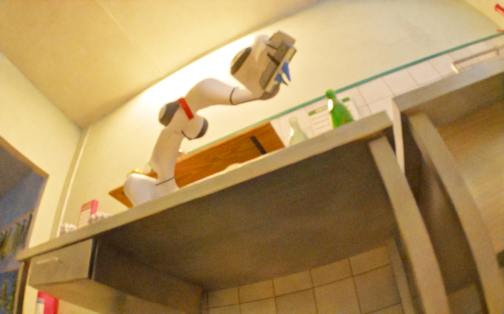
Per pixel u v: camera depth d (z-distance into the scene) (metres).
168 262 0.854
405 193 0.412
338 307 0.894
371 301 0.851
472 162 0.434
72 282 0.672
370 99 1.326
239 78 0.870
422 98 0.462
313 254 0.895
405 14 1.569
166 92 2.345
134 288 0.765
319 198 0.630
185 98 1.100
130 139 2.199
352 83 1.434
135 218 0.640
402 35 1.474
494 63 0.409
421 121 0.462
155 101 2.351
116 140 2.320
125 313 0.981
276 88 0.901
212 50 2.390
